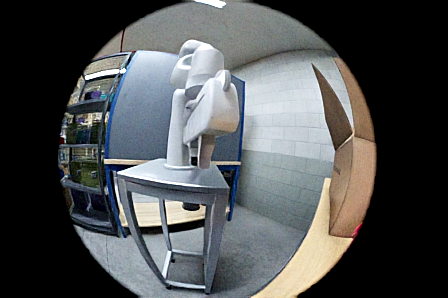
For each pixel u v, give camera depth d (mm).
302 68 1064
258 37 1056
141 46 1059
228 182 2508
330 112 183
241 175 2231
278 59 1388
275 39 954
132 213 275
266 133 1814
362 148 52
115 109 650
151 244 838
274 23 517
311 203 1129
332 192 208
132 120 778
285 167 1539
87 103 408
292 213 1350
